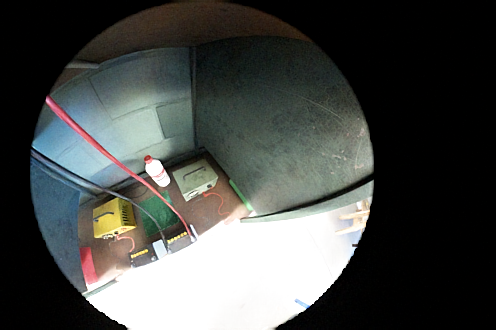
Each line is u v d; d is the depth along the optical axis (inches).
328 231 18.91
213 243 21.94
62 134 6.32
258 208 12.04
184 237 12.67
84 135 2.13
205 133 17.35
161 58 7.93
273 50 2.78
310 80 2.35
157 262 13.43
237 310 10.82
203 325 8.37
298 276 13.33
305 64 2.01
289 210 7.06
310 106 3.15
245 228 23.94
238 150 11.41
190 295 13.92
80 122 7.62
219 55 6.05
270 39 2.34
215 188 22.57
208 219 18.68
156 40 4.14
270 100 5.23
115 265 11.44
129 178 21.15
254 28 1.99
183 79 11.87
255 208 12.72
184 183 17.16
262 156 8.45
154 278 15.76
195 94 13.64
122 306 8.58
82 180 3.31
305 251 17.39
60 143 6.67
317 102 2.68
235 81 6.74
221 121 11.70
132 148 17.05
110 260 11.77
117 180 20.54
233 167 14.04
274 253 19.11
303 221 23.21
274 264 17.28
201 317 10.02
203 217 18.78
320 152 3.65
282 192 7.61
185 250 15.18
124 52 4.62
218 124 12.59
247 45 3.68
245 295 13.30
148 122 15.03
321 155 3.64
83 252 9.57
